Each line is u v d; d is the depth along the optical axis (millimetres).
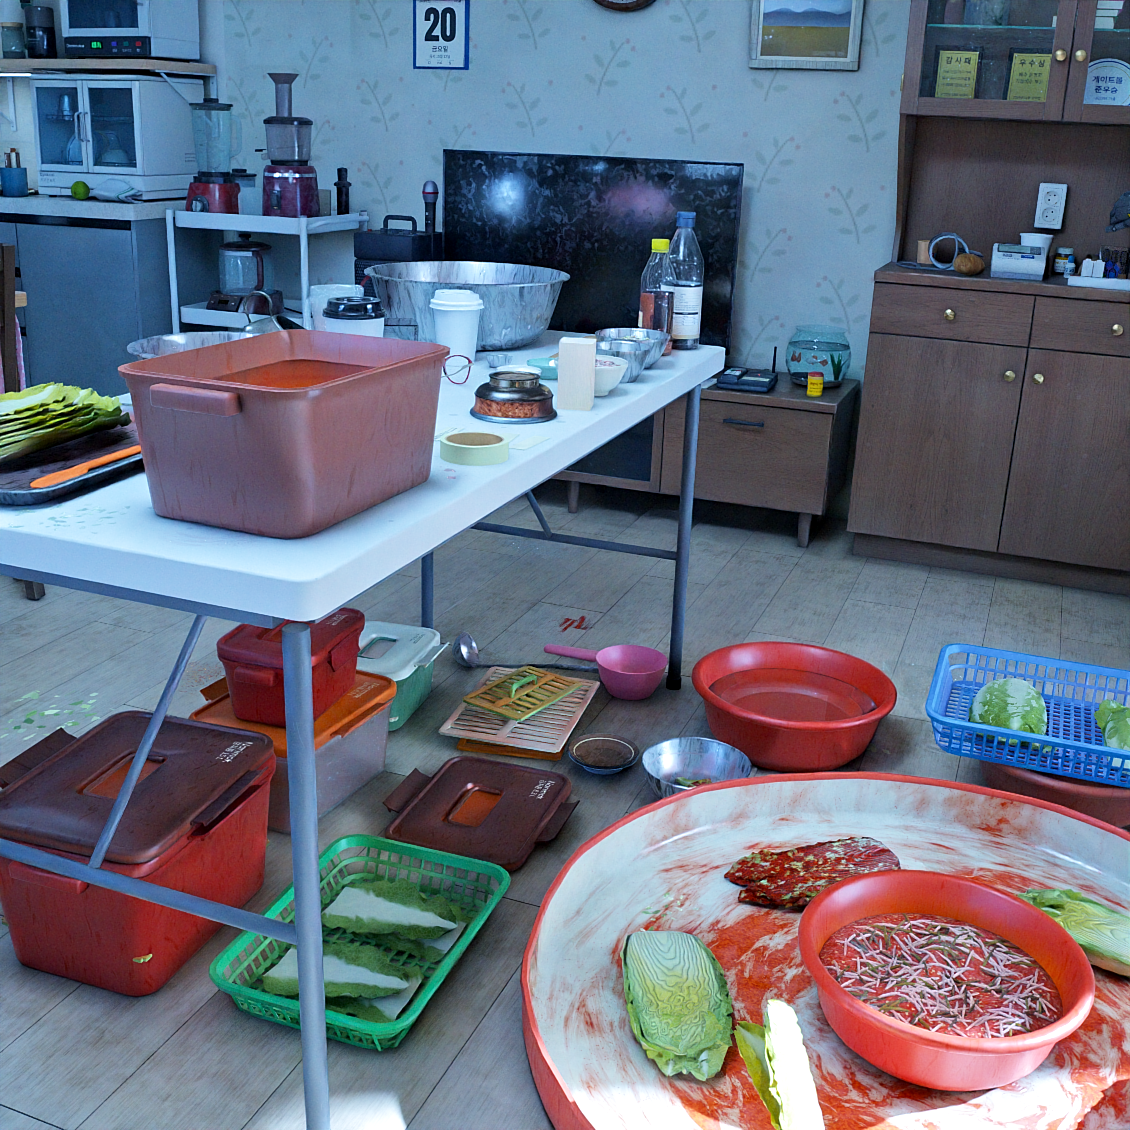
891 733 2576
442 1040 1661
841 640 3044
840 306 3817
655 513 3993
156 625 2972
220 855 1817
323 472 1274
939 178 3592
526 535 2762
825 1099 1576
